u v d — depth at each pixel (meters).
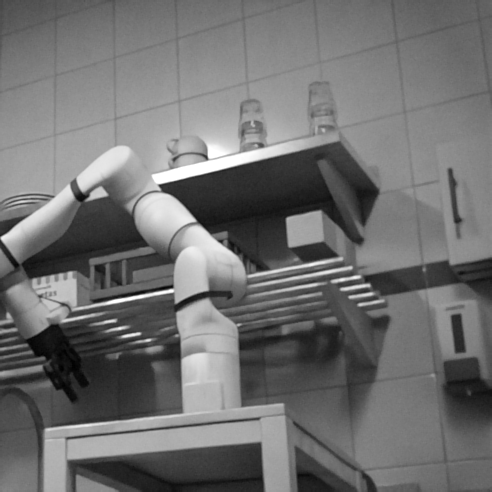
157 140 3.130
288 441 1.483
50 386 3.048
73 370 2.363
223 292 1.815
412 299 2.623
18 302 2.263
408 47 2.835
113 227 2.956
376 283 2.679
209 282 1.812
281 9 3.062
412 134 2.754
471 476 2.433
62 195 2.214
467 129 2.688
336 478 1.742
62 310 2.261
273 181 2.698
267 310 2.617
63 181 3.250
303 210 2.838
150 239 2.003
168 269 2.544
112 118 3.234
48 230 2.221
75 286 2.759
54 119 3.342
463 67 2.743
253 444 1.506
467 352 2.432
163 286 2.536
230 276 1.829
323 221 2.479
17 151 3.373
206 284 1.799
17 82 3.462
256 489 1.912
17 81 3.463
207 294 1.792
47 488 1.600
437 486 2.462
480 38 2.745
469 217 2.493
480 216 2.482
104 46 3.334
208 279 1.807
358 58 2.896
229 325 1.795
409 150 2.746
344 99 2.879
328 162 2.568
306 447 1.572
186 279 1.827
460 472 2.447
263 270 2.680
